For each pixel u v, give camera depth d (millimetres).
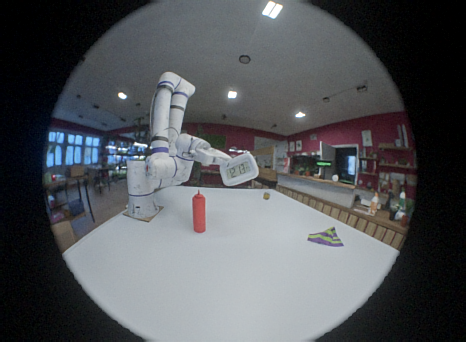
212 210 652
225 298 130
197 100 2428
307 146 3606
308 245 294
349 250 162
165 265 198
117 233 226
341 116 1680
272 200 903
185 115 3384
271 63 1036
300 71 1001
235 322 61
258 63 1098
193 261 245
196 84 1736
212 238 379
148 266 168
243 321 63
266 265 240
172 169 426
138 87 1319
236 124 4304
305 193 1013
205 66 1223
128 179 375
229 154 4674
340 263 135
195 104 2644
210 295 135
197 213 395
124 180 4118
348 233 260
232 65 1213
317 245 277
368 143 1071
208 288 156
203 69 1297
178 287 138
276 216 592
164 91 394
